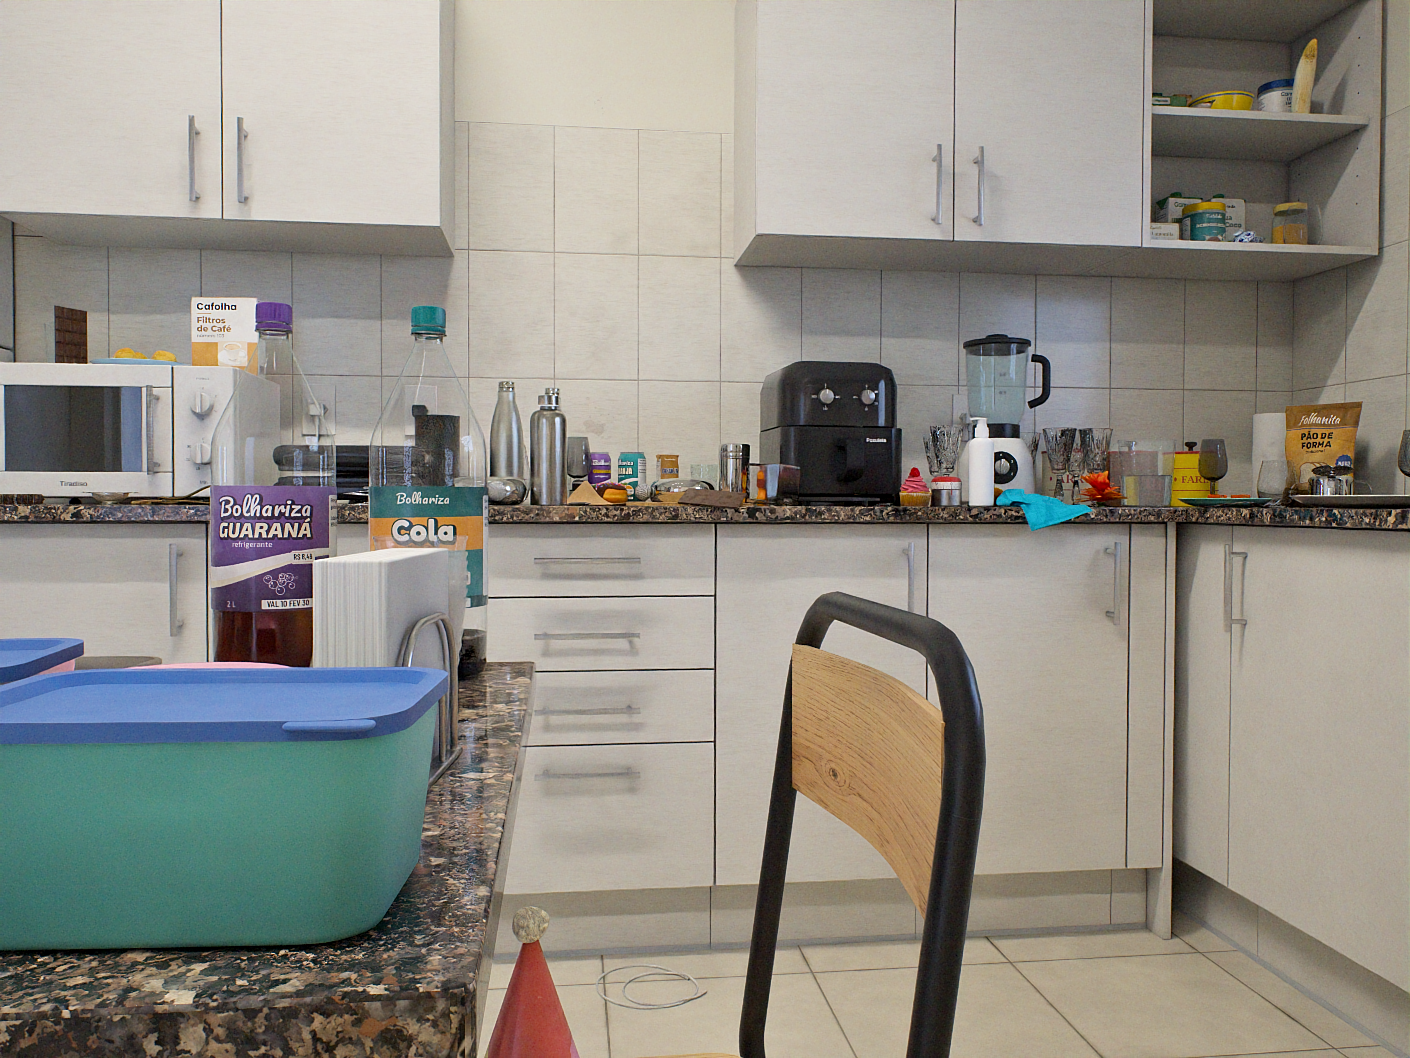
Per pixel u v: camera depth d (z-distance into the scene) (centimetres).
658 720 217.9
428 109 231.9
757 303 272.1
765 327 272.5
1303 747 197.3
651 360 269.1
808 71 238.9
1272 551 206.0
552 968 217.3
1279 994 206.8
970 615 225.5
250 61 227.3
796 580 220.8
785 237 241.4
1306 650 196.5
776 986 209.5
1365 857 182.0
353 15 229.6
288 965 37.9
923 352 277.7
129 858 38.3
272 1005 35.4
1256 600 210.7
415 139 231.7
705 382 270.9
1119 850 230.7
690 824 219.2
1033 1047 186.3
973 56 243.5
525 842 215.1
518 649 214.2
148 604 205.4
